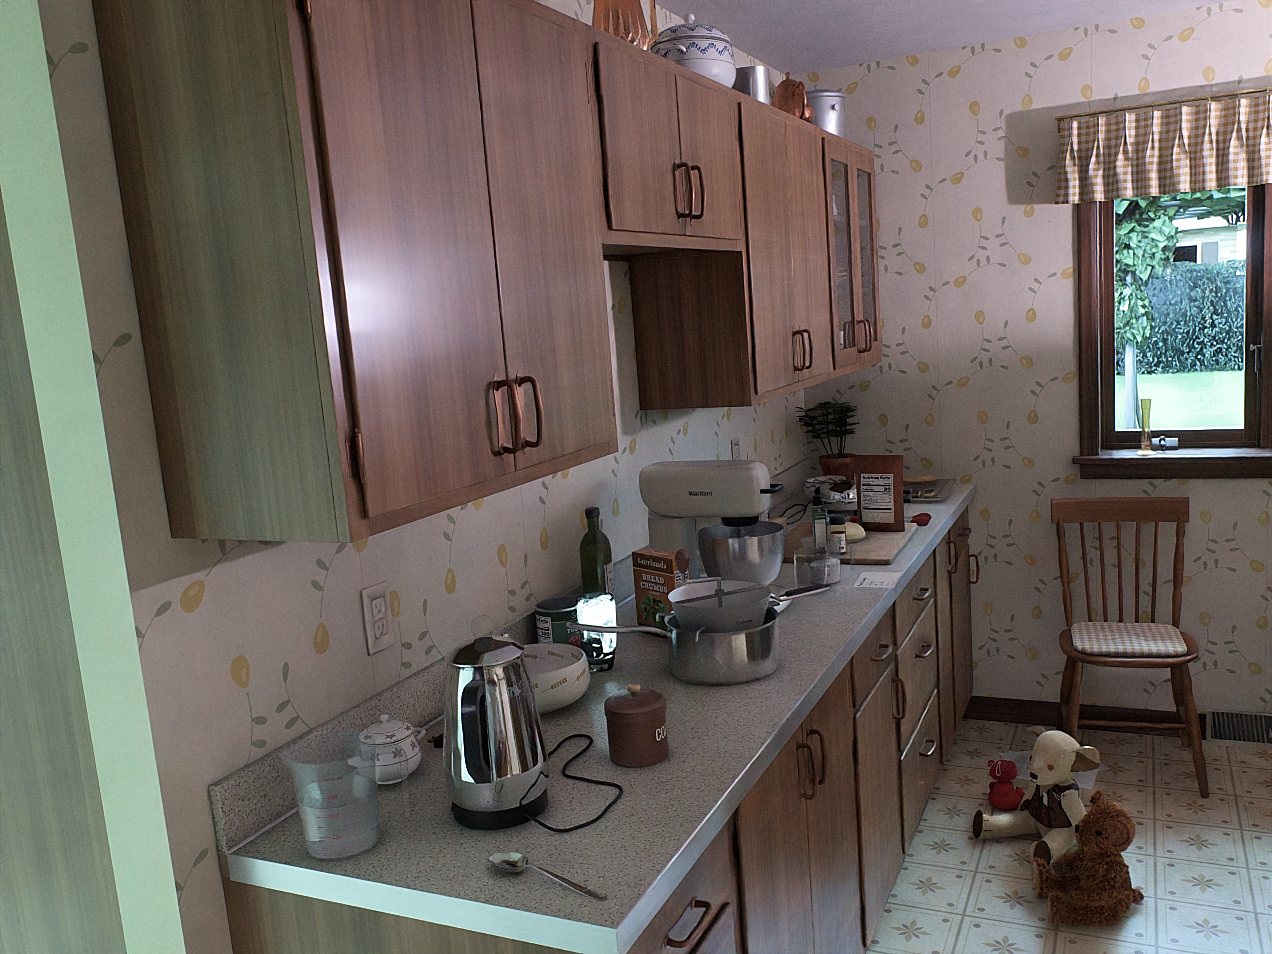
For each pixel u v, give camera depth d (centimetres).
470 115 154.6
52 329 137.5
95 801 158.6
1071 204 366.3
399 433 139.8
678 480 249.2
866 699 251.0
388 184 137.8
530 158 169.7
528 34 169.3
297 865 147.2
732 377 269.0
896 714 284.0
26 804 165.8
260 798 157.9
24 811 166.3
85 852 161.7
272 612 163.0
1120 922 273.9
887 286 396.8
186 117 131.8
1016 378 383.5
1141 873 295.5
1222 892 283.5
